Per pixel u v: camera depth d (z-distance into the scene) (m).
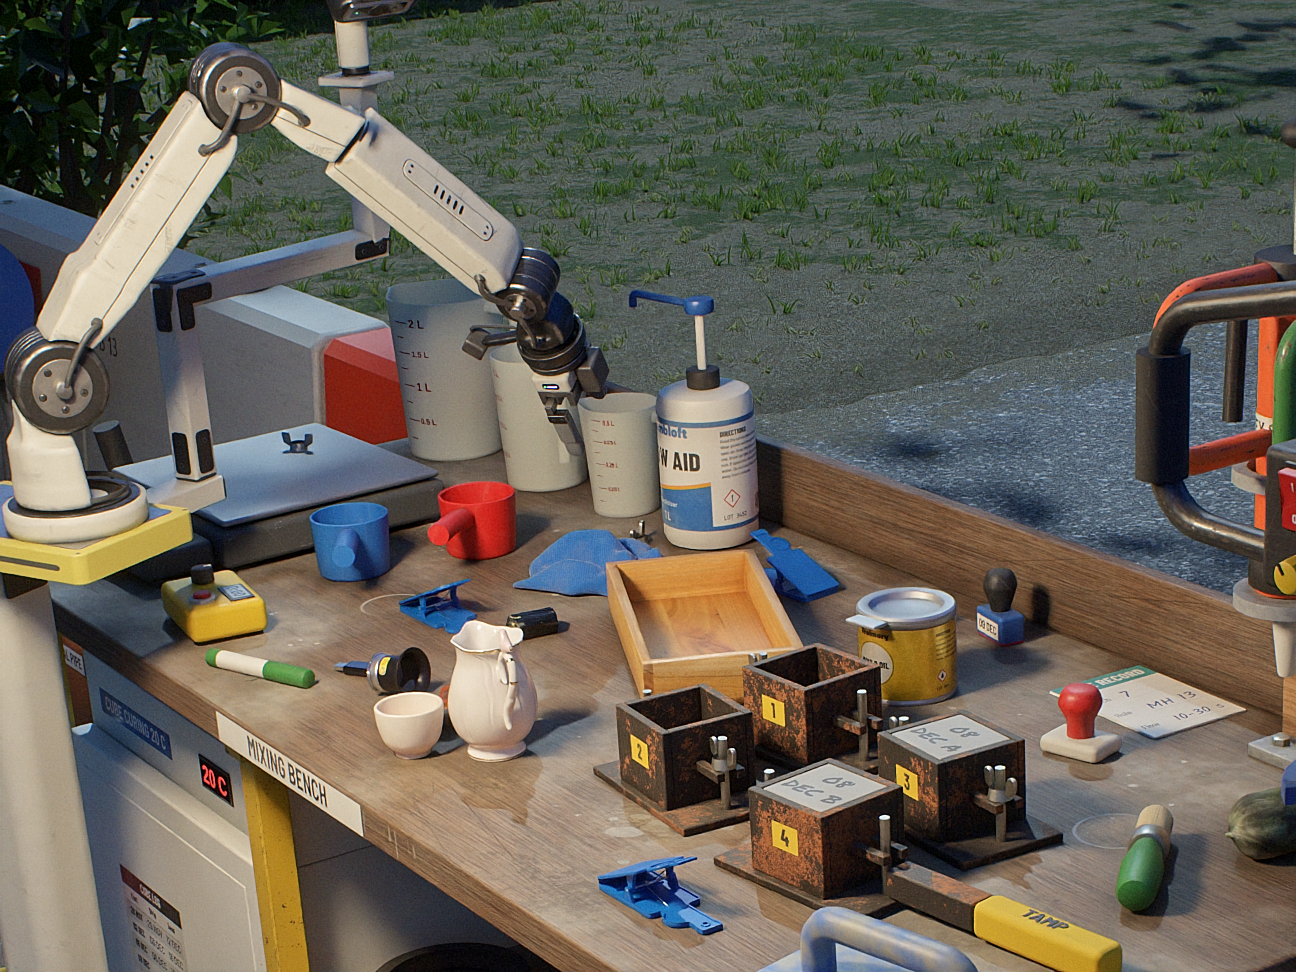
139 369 5.022
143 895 3.181
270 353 4.542
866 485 2.936
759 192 9.123
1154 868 2.150
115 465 3.468
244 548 3.036
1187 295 1.706
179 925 3.102
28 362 2.591
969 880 2.215
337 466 3.191
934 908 2.135
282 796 2.778
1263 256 2.177
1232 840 2.212
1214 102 10.340
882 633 2.547
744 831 2.329
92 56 7.963
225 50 2.570
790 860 2.197
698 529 3.009
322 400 4.439
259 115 2.589
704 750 2.355
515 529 3.061
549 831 2.353
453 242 2.693
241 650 2.818
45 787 2.846
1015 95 10.645
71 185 8.213
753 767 2.385
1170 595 2.572
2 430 5.018
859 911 2.156
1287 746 2.398
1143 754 2.432
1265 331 2.193
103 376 2.618
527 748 2.529
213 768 2.973
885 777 2.311
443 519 2.964
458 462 3.402
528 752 2.519
